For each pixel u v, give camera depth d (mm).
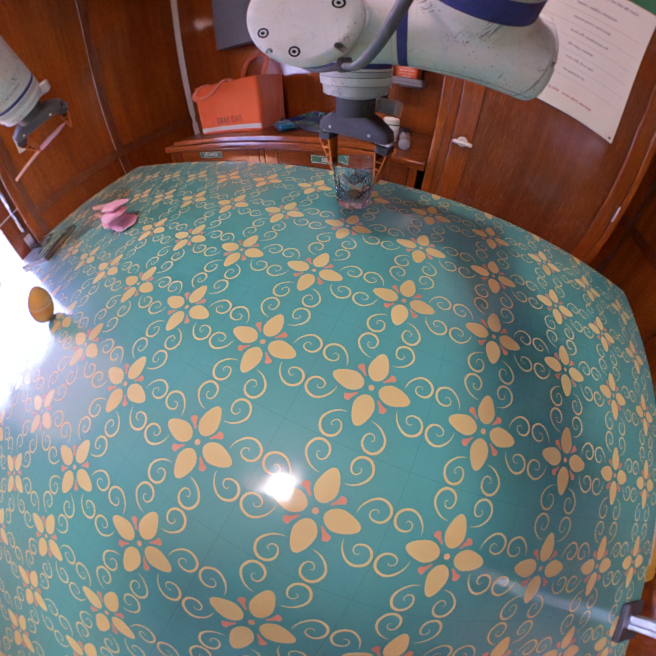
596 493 146
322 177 511
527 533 145
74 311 304
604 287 339
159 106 778
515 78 87
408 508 176
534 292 315
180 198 489
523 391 229
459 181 513
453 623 106
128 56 428
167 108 825
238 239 375
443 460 197
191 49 614
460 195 545
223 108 680
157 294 313
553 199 408
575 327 277
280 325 280
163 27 422
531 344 262
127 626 84
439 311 291
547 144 318
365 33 95
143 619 96
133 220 434
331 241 366
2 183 310
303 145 590
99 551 130
